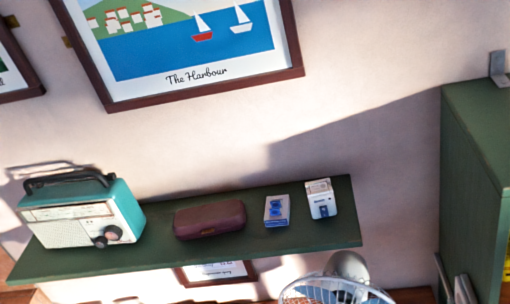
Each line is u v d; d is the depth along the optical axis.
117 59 0.838
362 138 0.927
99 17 0.789
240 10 0.766
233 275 1.225
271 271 1.219
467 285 0.844
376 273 1.197
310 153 0.959
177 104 0.903
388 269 1.184
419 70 0.825
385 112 0.885
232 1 0.757
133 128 0.947
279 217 0.899
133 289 1.310
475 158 0.697
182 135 0.950
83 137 0.970
